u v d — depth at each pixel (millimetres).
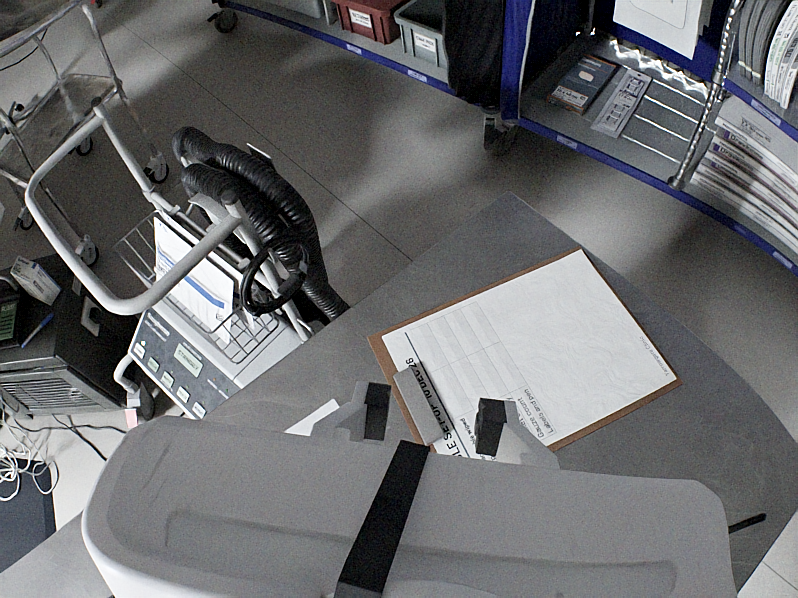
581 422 606
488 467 169
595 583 134
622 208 1822
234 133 2151
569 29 1957
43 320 1228
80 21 3036
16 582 540
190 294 1089
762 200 1460
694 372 629
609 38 2246
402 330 681
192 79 2365
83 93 1704
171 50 2519
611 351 646
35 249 1944
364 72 2282
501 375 641
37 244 1956
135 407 1474
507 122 1844
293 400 649
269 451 165
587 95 1802
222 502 145
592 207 1833
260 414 644
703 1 1175
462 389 636
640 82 1843
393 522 134
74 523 580
